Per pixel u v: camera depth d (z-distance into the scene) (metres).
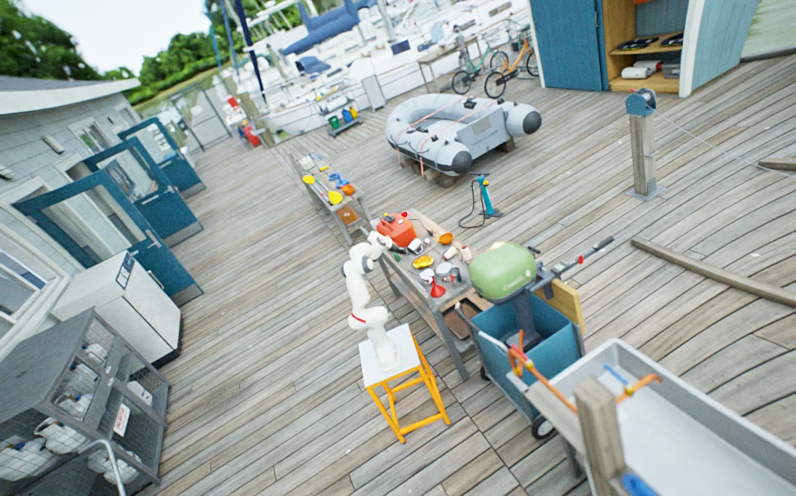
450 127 6.610
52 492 3.435
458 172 5.155
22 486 2.863
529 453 2.590
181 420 4.040
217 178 11.508
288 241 6.448
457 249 3.199
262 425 3.599
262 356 4.372
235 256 6.736
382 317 2.527
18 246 4.622
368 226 5.844
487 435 2.779
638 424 1.887
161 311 5.048
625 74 6.273
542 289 2.541
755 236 3.286
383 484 2.775
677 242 3.500
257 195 8.913
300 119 12.004
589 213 4.247
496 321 2.790
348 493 2.815
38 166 5.900
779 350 2.595
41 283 6.587
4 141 5.676
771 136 4.189
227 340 4.863
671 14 5.851
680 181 4.116
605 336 3.042
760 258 3.118
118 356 3.906
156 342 4.787
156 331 4.751
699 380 2.569
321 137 10.871
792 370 2.504
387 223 3.413
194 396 4.260
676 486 1.683
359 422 3.247
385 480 2.792
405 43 11.109
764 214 3.435
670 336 2.853
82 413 3.164
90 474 3.808
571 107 6.501
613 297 3.294
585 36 6.243
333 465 3.029
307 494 2.920
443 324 2.887
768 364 2.547
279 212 7.600
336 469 2.994
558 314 2.487
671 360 2.720
